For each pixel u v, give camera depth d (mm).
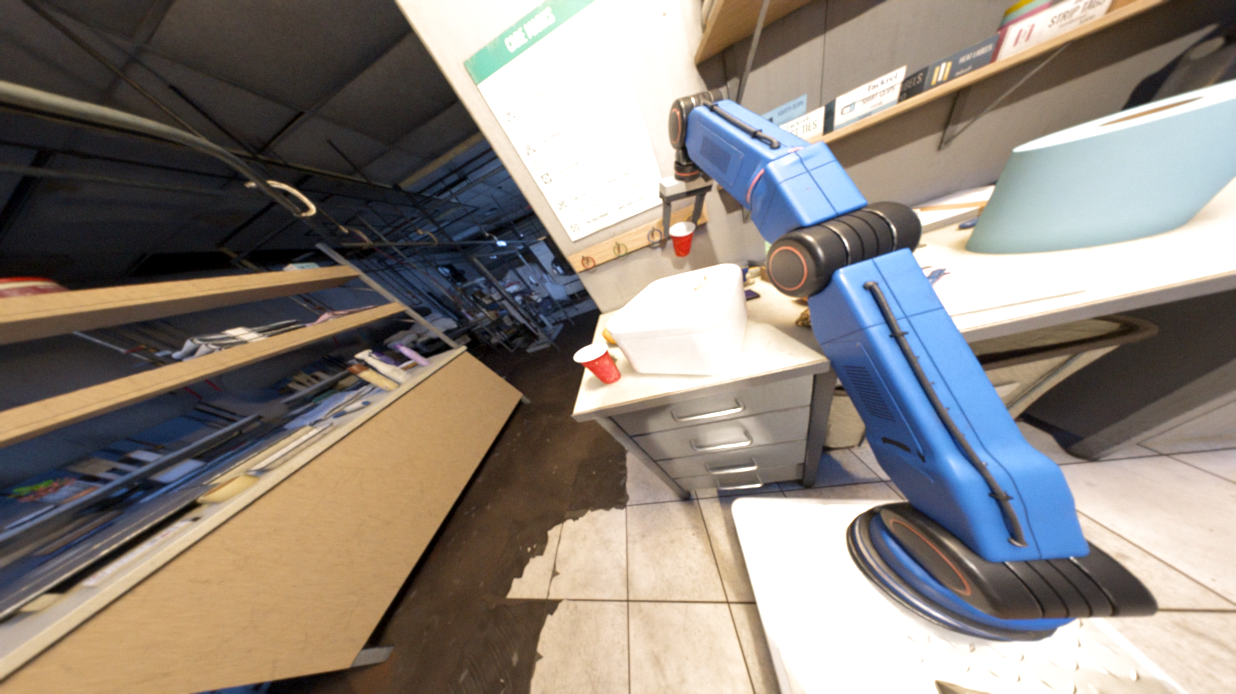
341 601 806
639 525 935
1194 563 491
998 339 677
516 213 5066
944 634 404
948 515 278
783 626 470
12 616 569
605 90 596
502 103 613
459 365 1642
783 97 604
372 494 984
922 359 256
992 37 454
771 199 314
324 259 3625
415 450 1190
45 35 796
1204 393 468
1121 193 318
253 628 659
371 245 1528
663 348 412
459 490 1297
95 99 993
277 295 1111
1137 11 416
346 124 1555
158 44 920
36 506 1562
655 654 640
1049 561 250
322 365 3053
